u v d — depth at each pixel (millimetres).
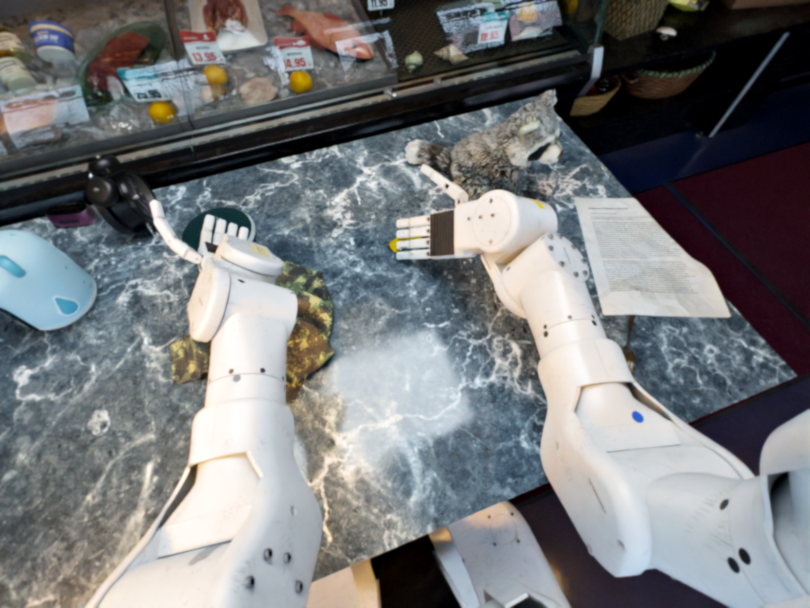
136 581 280
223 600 244
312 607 762
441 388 648
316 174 910
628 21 1382
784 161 1911
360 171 913
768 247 1650
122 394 651
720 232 1696
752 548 223
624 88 1790
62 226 832
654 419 398
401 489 572
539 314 484
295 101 1185
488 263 572
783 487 219
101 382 662
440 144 882
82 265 787
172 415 632
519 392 643
